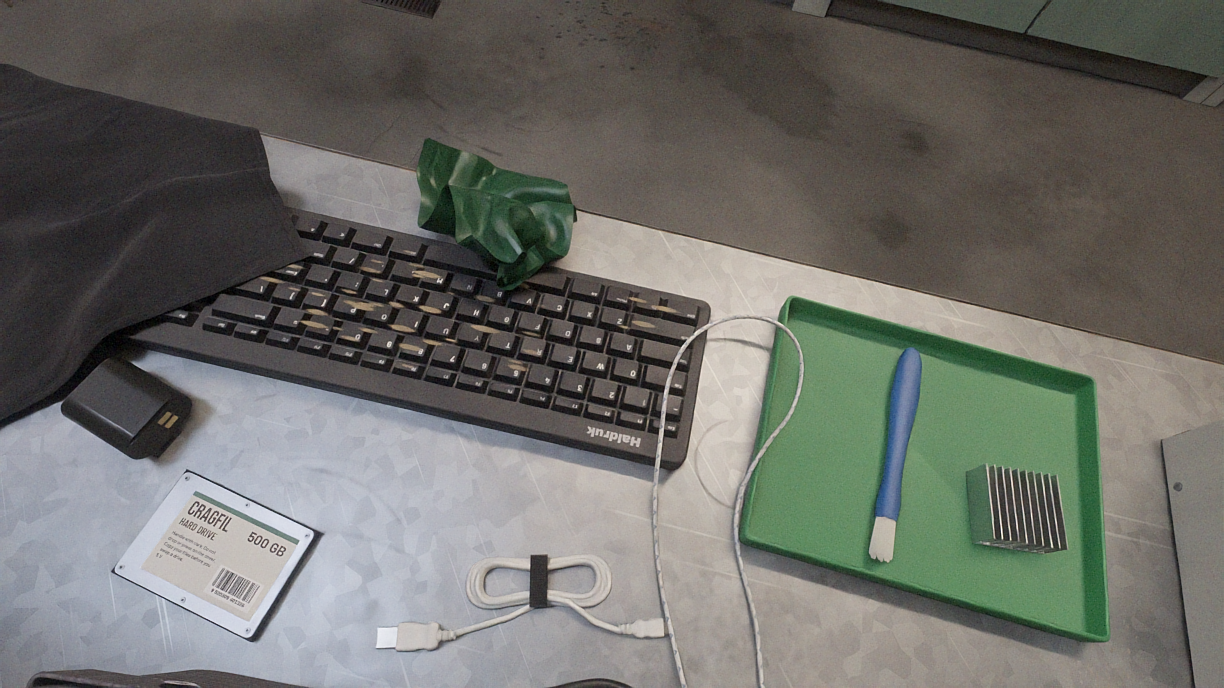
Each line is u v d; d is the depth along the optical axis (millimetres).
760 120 1672
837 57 1792
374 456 444
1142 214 1639
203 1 1696
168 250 467
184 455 434
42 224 490
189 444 438
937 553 443
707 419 474
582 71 1696
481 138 1577
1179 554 454
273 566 403
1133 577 449
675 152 1606
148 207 482
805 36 1817
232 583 398
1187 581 443
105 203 509
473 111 1611
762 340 504
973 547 446
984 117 1739
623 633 406
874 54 1808
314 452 442
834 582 432
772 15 1843
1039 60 1839
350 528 423
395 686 388
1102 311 1506
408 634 393
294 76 1613
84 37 1614
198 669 376
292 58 1637
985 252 1551
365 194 532
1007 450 478
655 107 1663
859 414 481
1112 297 1525
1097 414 475
